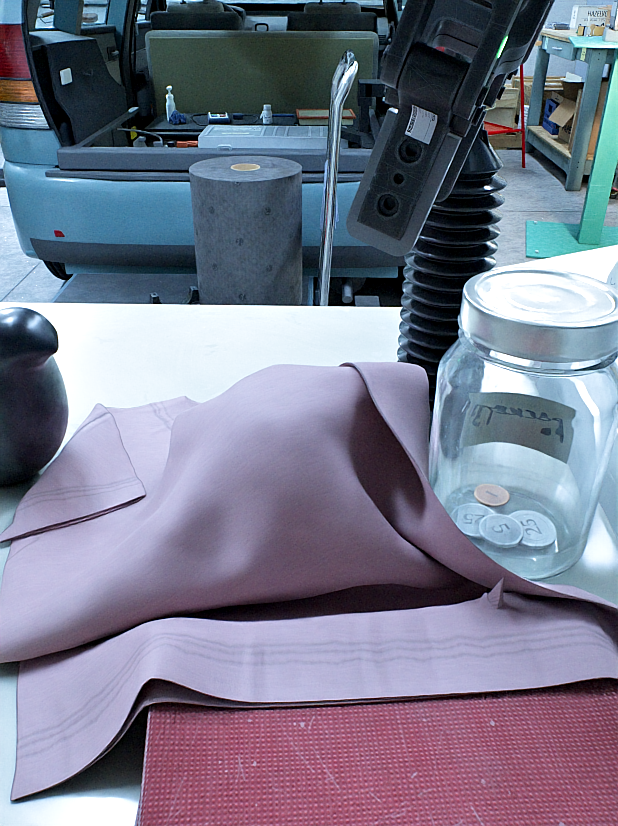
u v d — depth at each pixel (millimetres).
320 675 250
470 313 287
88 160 2373
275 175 1923
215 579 283
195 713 238
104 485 381
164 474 332
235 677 248
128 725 239
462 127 191
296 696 243
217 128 3144
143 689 242
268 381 313
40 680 276
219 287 2044
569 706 243
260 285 2026
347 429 301
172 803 214
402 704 243
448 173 283
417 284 364
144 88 4234
